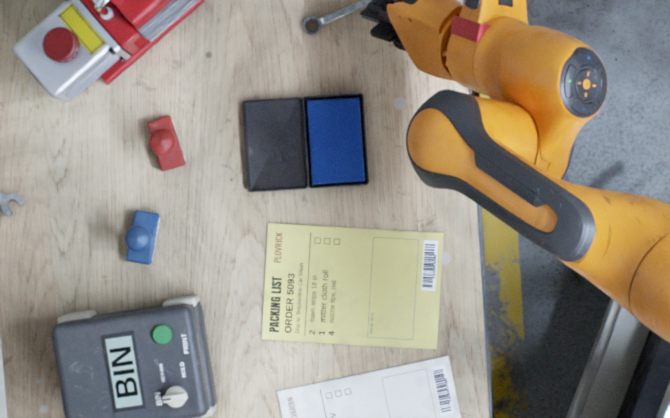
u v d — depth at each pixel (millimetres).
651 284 1504
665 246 1509
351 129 1982
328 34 1995
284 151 1993
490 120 1659
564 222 1549
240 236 1996
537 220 1572
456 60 1764
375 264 1995
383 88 1996
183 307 1890
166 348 1886
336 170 1983
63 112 1993
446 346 1999
